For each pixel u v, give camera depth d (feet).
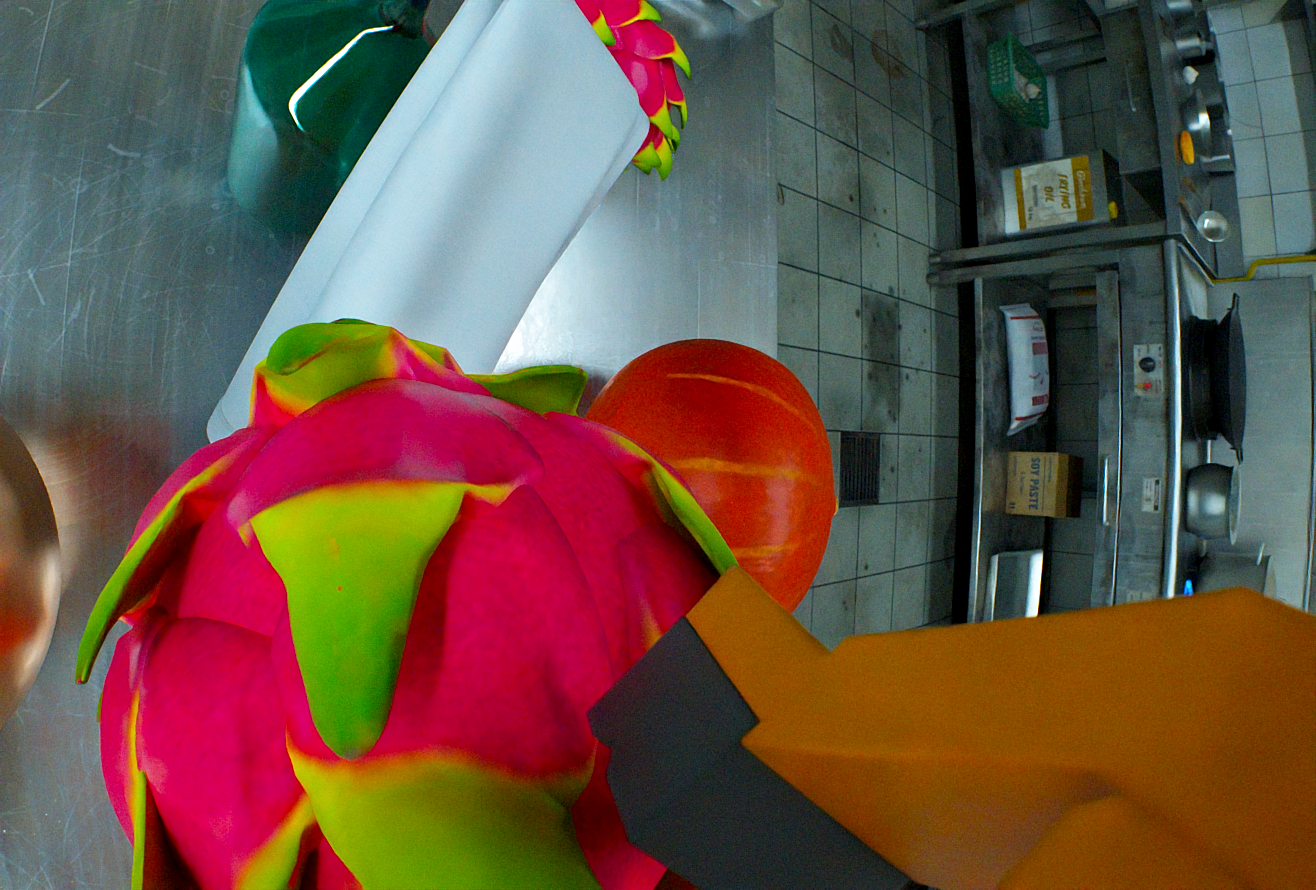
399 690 0.179
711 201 1.651
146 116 0.913
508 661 0.193
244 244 1.023
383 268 0.730
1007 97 7.240
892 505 7.115
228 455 0.272
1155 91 5.594
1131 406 5.941
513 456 0.259
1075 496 7.475
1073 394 8.212
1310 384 6.019
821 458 1.135
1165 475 5.704
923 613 7.596
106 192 0.886
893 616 7.194
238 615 0.211
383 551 0.172
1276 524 6.266
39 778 0.823
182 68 0.939
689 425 1.053
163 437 0.956
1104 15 5.956
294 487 0.213
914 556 7.425
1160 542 5.719
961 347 8.058
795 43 6.137
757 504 1.036
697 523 0.289
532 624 0.204
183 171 0.956
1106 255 6.082
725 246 1.681
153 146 0.924
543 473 0.271
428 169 0.713
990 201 7.198
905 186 7.290
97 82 0.861
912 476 7.356
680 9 1.585
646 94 1.176
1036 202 7.144
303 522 0.182
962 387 8.073
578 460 0.301
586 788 0.199
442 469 0.223
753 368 1.135
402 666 0.183
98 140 0.872
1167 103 5.525
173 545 0.242
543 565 0.221
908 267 7.295
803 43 6.213
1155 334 5.768
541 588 0.214
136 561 0.214
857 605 6.765
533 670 0.196
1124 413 5.989
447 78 0.734
